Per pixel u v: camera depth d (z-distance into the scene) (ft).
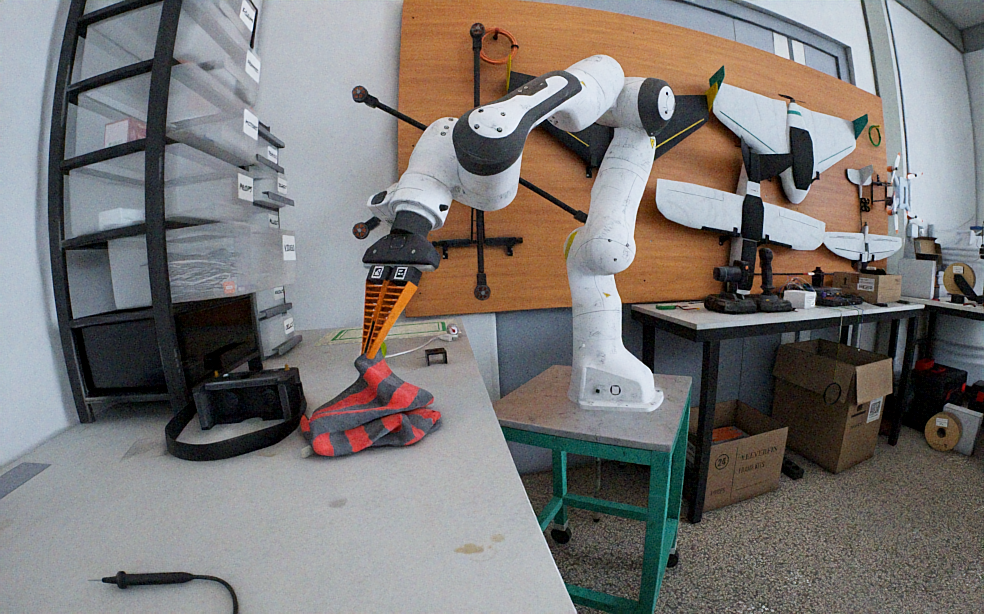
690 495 4.423
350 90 4.072
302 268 4.315
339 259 4.420
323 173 4.185
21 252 1.043
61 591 0.446
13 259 0.990
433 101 4.246
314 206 4.227
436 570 0.841
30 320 1.123
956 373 5.623
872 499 4.216
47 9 0.809
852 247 6.056
